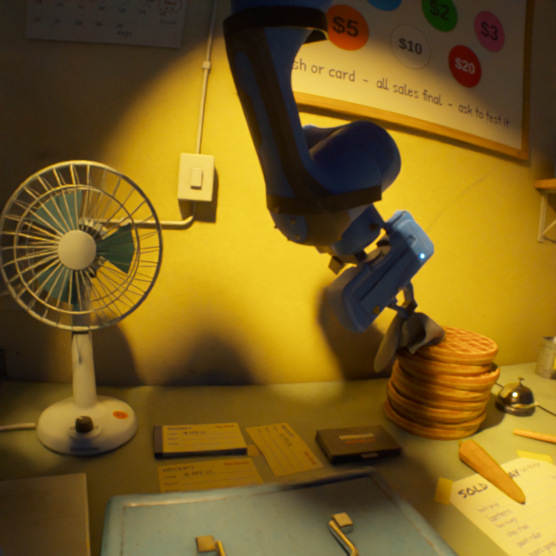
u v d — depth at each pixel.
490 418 0.620
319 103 0.673
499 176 0.830
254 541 0.241
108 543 0.218
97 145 0.600
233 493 0.290
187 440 0.499
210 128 0.646
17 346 0.614
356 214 0.415
